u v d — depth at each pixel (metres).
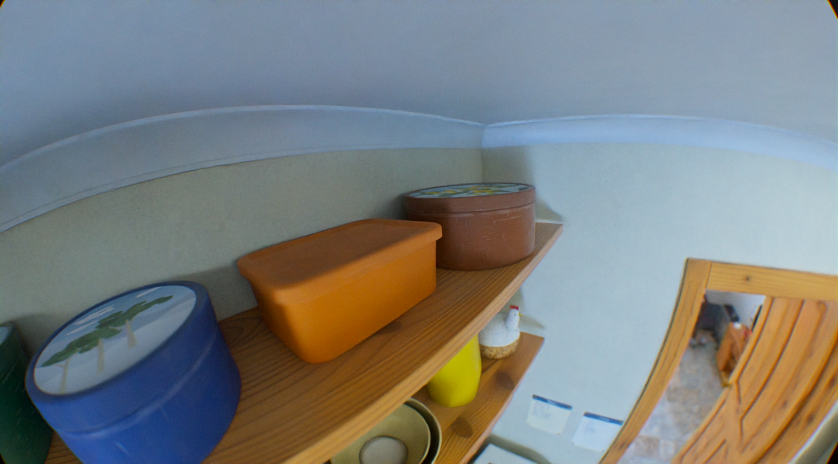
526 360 0.569
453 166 0.616
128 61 0.068
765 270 0.226
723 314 1.790
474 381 0.457
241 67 0.142
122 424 0.051
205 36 0.089
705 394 1.296
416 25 0.136
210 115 0.203
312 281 0.176
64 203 0.104
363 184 0.428
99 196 0.144
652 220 0.448
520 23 0.131
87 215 0.133
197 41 0.090
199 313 0.132
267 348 0.217
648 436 1.287
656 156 0.411
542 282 0.678
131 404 0.060
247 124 0.255
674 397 1.512
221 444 0.105
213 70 0.130
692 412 1.222
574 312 0.627
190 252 0.239
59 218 0.101
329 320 0.196
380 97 0.305
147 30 0.058
